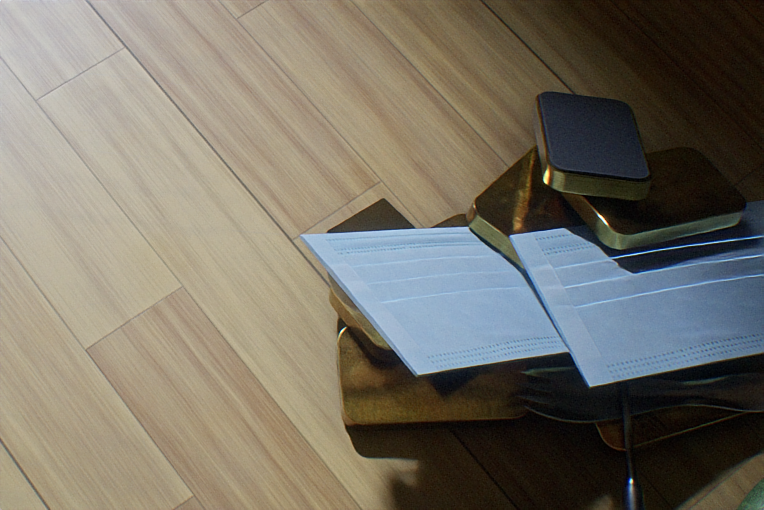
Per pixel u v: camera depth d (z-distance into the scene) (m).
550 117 0.872
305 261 0.867
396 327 0.727
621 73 0.921
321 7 0.952
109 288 0.863
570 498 0.794
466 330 0.750
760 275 0.832
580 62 0.926
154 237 0.877
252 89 0.924
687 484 0.794
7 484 0.808
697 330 0.797
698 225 0.832
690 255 0.831
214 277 0.864
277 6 0.953
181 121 0.914
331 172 0.894
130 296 0.860
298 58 0.934
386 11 0.949
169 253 0.872
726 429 0.808
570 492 0.795
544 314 0.796
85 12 0.955
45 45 0.944
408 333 0.728
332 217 0.880
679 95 0.912
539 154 0.857
